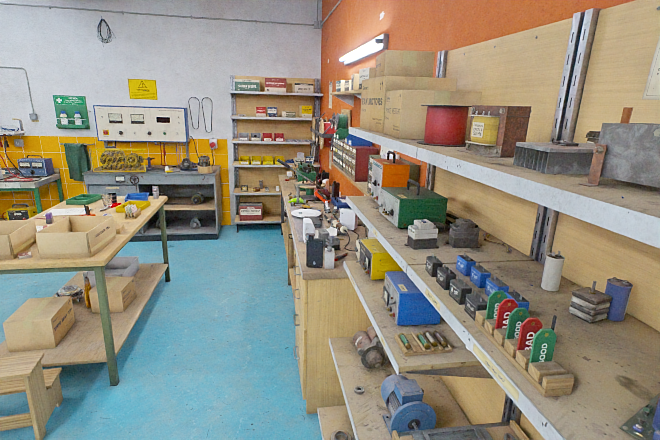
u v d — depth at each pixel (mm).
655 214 407
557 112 1035
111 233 2536
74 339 2657
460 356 1215
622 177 522
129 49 4974
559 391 596
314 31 5247
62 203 3417
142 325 3186
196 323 3231
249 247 4924
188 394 2460
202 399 2422
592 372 654
